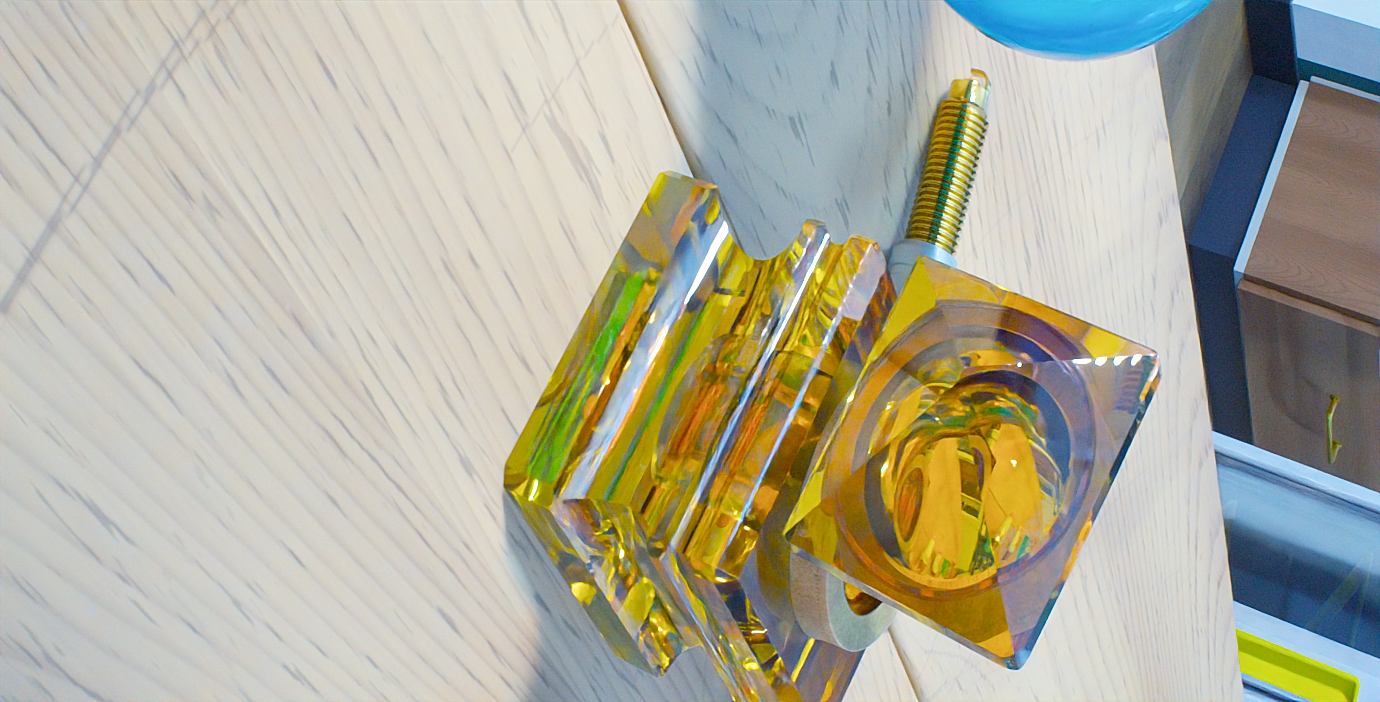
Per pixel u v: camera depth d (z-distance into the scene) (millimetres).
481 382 258
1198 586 603
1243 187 3090
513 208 256
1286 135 3085
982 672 447
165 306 206
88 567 204
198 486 216
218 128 207
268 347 222
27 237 187
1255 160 3107
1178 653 601
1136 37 238
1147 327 496
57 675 203
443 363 250
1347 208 2972
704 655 328
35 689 200
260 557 228
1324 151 3042
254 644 230
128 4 192
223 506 221
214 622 223
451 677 267
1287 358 3052
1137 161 461
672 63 280
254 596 228
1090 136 430
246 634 229
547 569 282
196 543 218
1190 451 558
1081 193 433
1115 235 459
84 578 203
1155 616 566
